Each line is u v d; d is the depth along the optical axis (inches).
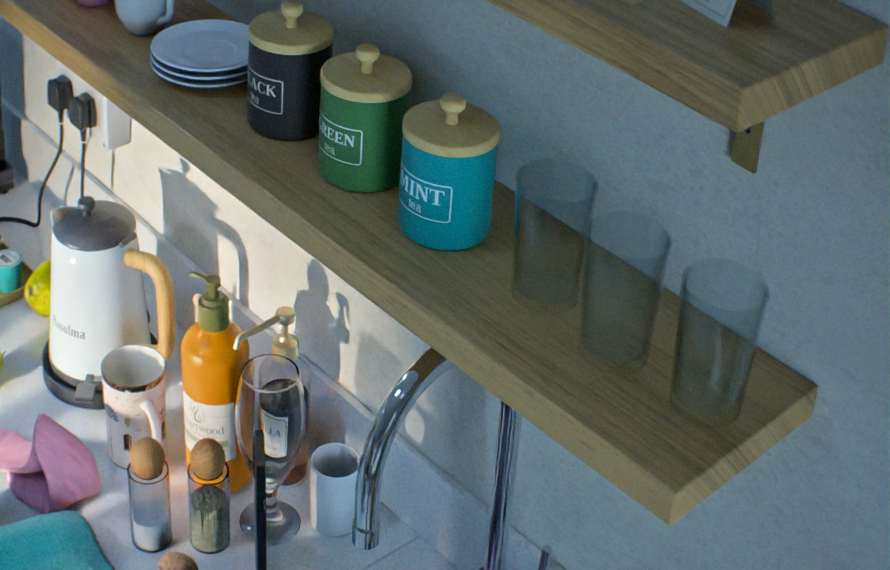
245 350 62.81
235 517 63.87
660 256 49.38
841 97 41.98
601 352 45.95
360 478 48.84
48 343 71.54
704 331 47.42
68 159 81.31
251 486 65.70
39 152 84.03
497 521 55.80
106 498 63.94
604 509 54.96
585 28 38.50
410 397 48.49
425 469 62.31
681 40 37.15
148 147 74.39
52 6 64.87
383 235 50.61
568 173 51.70
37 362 71.65
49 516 60.09
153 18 61.96
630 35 37.36
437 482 61.90
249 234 68.97
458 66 54.60
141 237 76.56
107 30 63.00
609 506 54.70
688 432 42.91
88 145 79.73
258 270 69.20
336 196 52.54
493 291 48.30
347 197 52.54
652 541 53.38
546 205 53.00
